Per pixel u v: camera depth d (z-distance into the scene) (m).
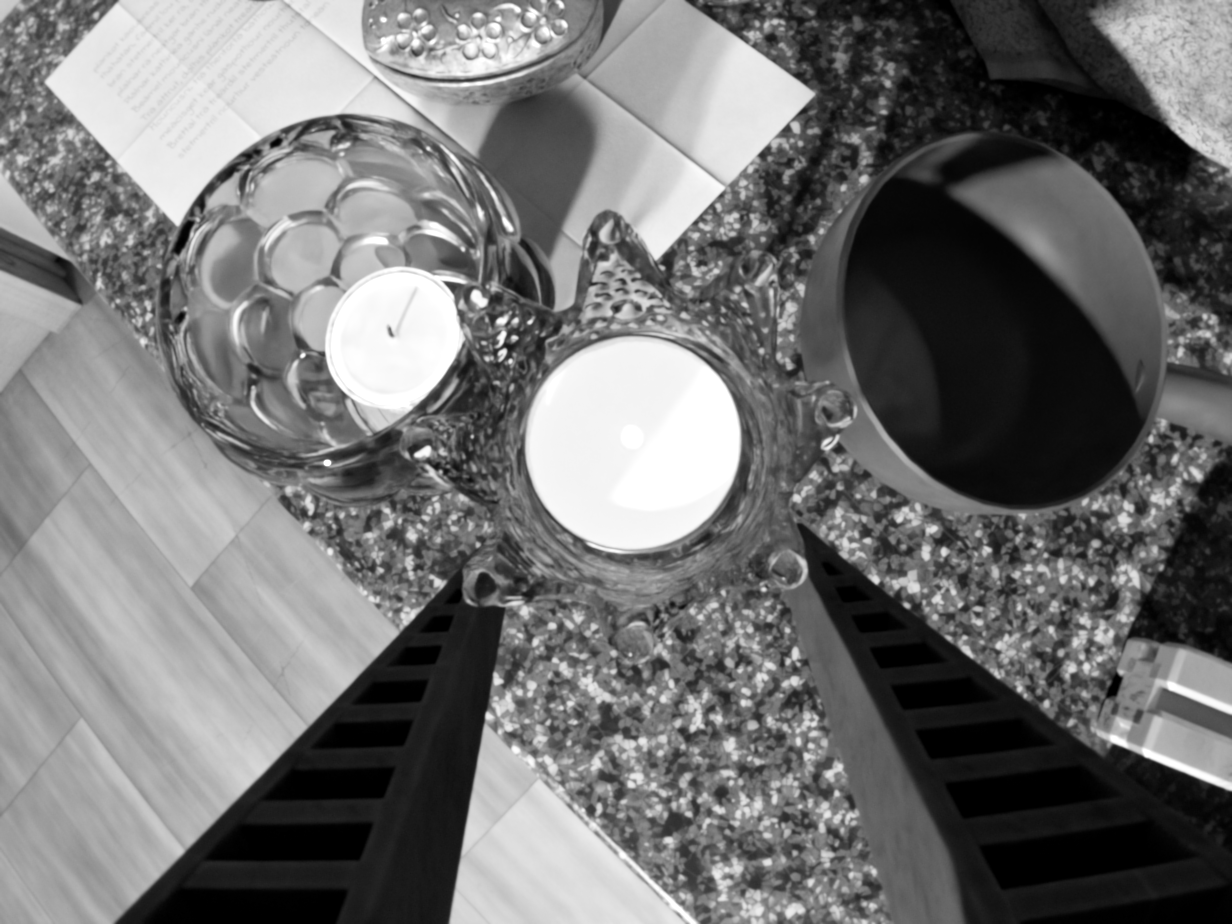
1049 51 0.230
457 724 0.102
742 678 0.225
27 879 1.192
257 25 0.280
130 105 0.282
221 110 0.276
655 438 0.137
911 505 0.226
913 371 0.222
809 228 0.242
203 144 0.275
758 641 0.226
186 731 1.191
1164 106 0.214
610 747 0.227
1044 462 0.204
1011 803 0.077
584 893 1.083
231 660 1.198
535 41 0.237
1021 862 0.069
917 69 0.245
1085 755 0.076
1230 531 0.213
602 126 0.255
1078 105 0.236
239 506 1.232
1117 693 0.211
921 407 0.222
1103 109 0.235
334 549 0.246
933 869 0.070
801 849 0.216
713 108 0.251
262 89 0.275
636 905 1.072
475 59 0.239
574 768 0.228
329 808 0.079
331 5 0.276
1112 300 0.199
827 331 0.174
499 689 0.234
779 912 0.215
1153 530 0.216
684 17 0.257
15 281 1.181
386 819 0.077
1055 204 0.197
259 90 0.275
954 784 0.076
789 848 0.217
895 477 0.180
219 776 1.174
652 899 1.071
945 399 0.224
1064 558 0.218
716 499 0.134
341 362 0.210
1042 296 0.216
